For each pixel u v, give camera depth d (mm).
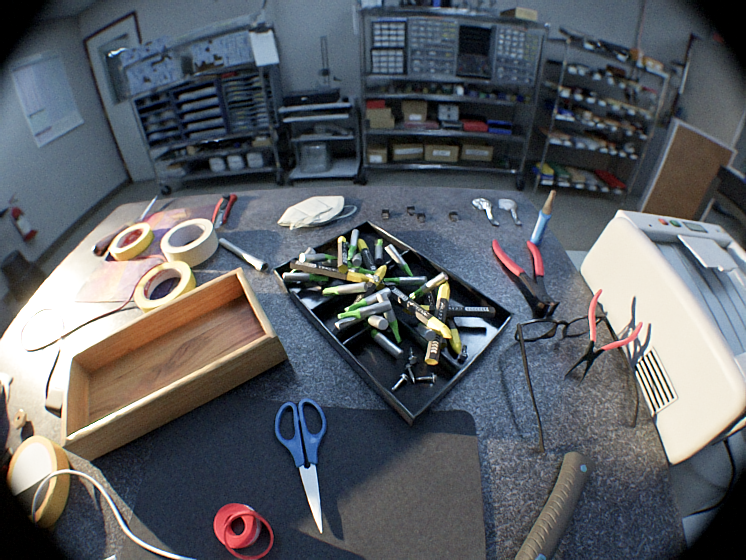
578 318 312
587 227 2081
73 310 395
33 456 173
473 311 350
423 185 2597
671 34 1562
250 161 2540
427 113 2711
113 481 202
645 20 1580
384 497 223
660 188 1804
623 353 276
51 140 1882
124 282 450
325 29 2173
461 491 222
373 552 184
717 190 1082
